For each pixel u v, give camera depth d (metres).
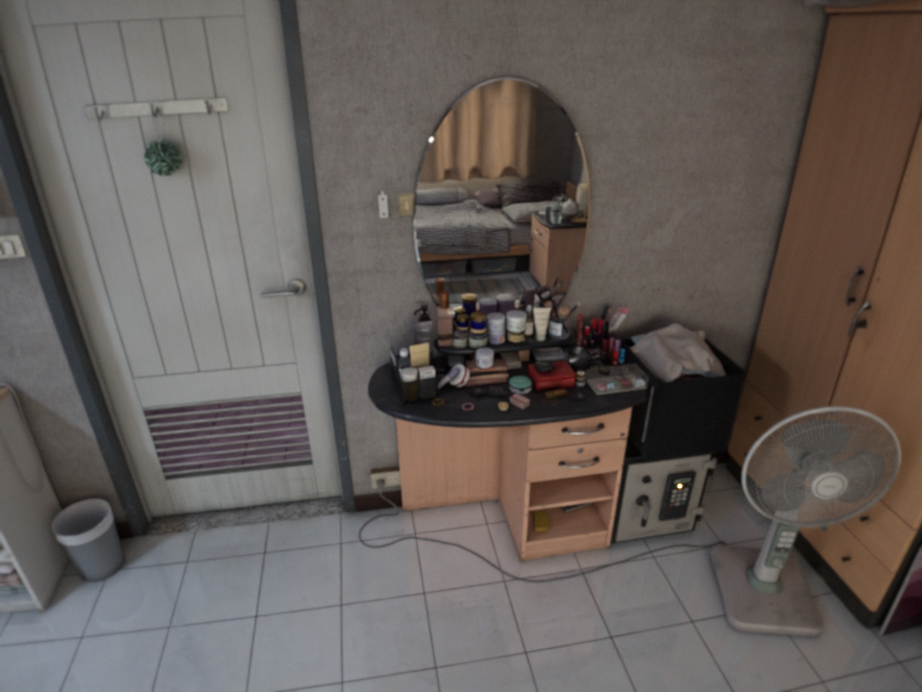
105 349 2.082
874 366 1.822
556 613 2.047
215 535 2.384
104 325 2.040
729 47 1.878
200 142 1.828
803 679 1.798
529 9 1.729
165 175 1.784
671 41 1.840
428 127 1.840
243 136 1.843
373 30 1.685
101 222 1.884
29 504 2.024
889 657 1.848
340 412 2.265
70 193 1.822
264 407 2.321
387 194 1.916
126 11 1.624
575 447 2.023
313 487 2.530
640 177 2.037
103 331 2.050
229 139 1.839
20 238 1.769
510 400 1.928
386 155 1.858
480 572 2.213
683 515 2.269
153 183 1.861
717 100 1.954
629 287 2.235
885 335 1.770
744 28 1.857
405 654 1.913
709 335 2.407
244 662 1.884
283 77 1.780
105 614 2.039
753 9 1.833
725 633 1.957
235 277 2.050
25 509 1.997
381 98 1.776
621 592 2.120
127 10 1.623
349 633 1.983
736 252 2.245
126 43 1.665
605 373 1.990
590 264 2.162
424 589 2.146
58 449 2.136
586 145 1.952
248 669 1.863
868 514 1.889
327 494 2.560
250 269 2.046
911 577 1.794
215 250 1.994
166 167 1.757
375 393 1.992
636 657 1.889
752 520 2.423
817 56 1.939
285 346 2.206
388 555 2.291
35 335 1.924
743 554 2.203
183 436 2.990
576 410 1.889
